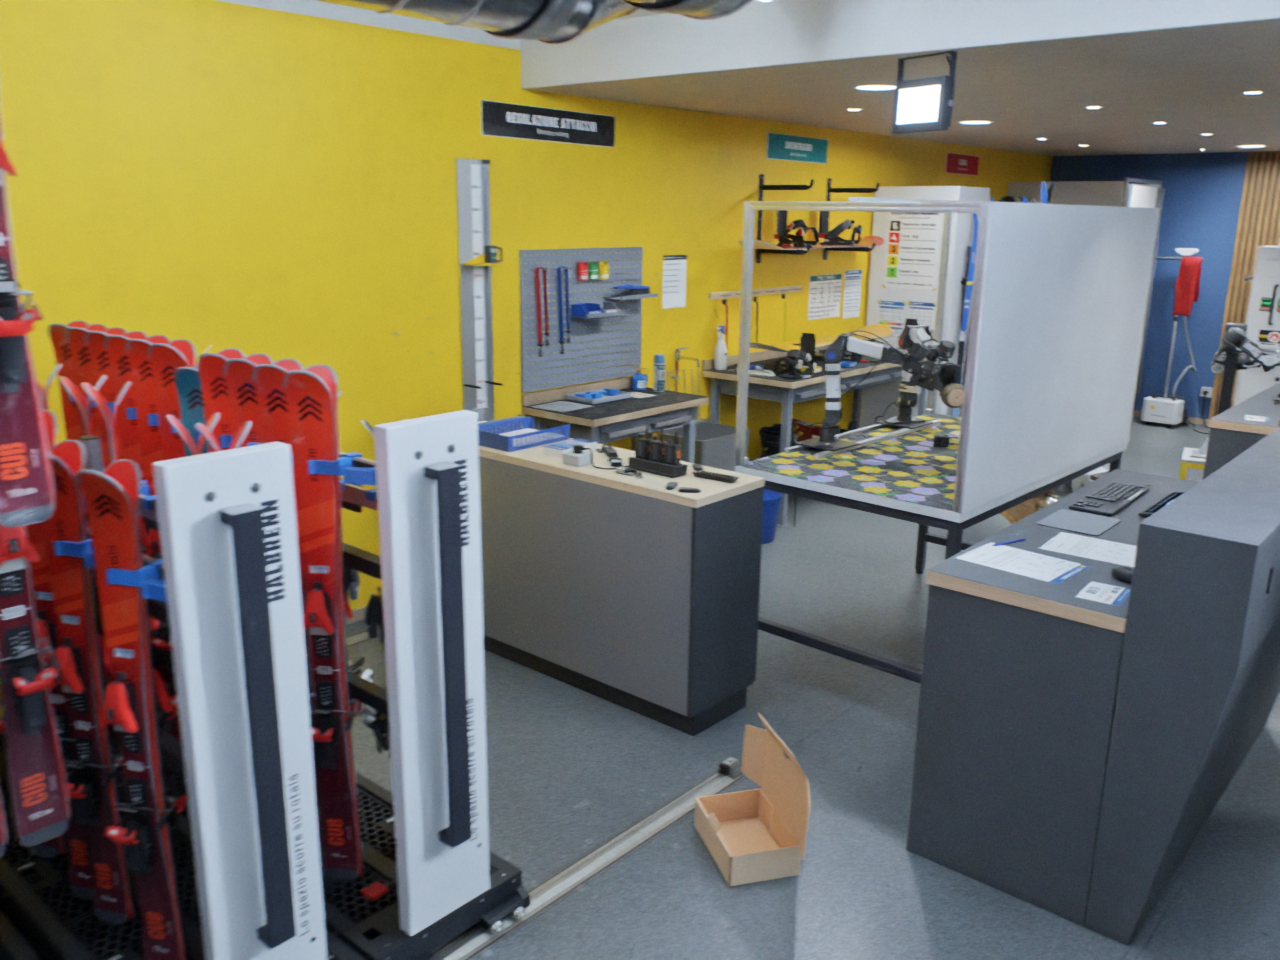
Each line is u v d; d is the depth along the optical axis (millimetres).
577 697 4015
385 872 2766
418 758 2436
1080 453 4240
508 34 1829
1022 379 3680
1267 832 3190
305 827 2227
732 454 6034
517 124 4941
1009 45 3489
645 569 3707
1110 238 4063
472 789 2589
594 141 5340
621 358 5765
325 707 2608
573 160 5259
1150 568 2480
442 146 4646
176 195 3805
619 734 3735
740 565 3765
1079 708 2655
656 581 3683
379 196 4447
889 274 7546
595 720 3836
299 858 2229
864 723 3839
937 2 3570
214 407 2713
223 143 3902
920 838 3037
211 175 3889
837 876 2951
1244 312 9061
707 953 2638
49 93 3438
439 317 4796
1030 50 3589
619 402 5411
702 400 5585
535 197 5110
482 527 4269
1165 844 2574
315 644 2571
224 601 1995
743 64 4113
